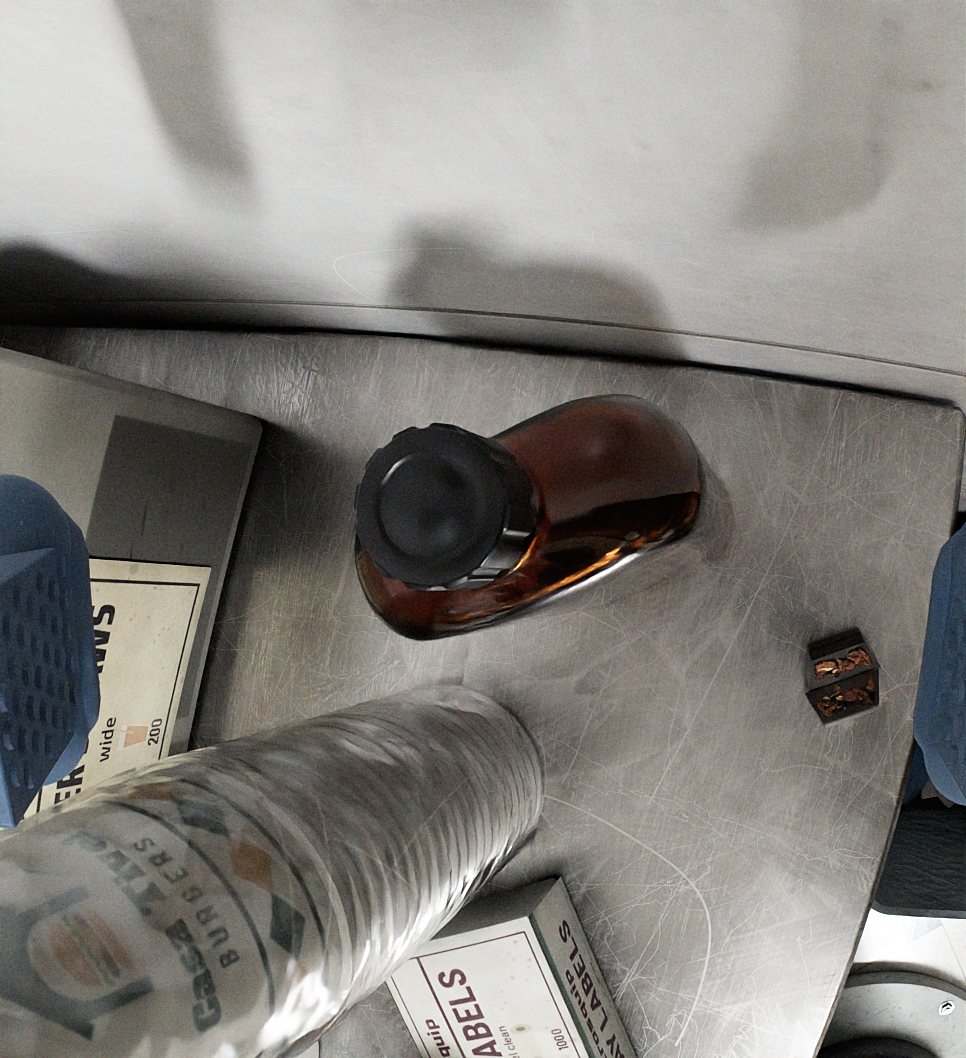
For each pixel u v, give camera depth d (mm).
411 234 255
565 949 333
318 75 154
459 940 327
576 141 171
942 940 1078
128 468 338
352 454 409
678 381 361
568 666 371
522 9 122
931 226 169
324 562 411
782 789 337
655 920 351
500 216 227
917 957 1089
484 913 344
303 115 175
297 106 170
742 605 348
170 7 128
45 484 296
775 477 346
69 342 478
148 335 456
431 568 164
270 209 246
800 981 327
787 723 338
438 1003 329
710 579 353
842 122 135
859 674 316
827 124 138
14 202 251
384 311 371
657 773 355
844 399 337
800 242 201
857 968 1121
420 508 164
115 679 361
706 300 272
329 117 175
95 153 205
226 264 319
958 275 192
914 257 190
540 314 333
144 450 344
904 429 328
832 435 338
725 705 348
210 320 445
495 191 209
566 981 320
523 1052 315
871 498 332
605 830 361
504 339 392
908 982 1052
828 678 320
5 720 78
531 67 141
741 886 340
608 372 371
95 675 109
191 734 433
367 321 397
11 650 81
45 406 286
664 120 153
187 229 275
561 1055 310
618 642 364
